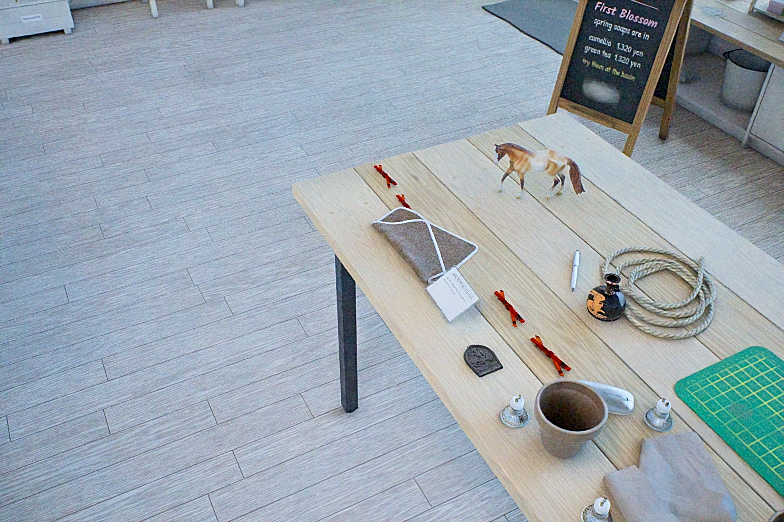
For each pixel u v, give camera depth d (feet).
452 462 6.767
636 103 10.154
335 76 12.842
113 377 7.476
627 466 3.927
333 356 7.754
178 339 7.903
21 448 6.797
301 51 13.613
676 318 4.814
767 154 11.028
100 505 6.363
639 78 10.028
